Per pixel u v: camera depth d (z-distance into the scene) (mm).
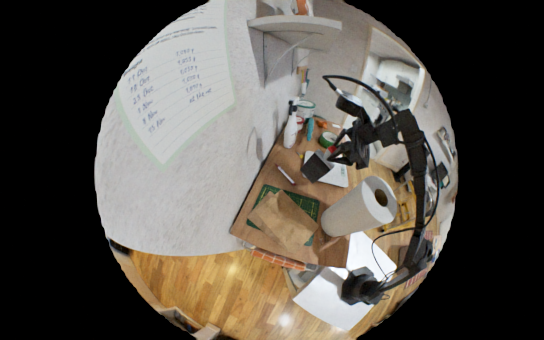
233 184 320
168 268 645
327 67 933
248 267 833
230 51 128
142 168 76
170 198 127
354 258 366
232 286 700
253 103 286
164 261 681
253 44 165
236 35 111
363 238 417
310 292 297
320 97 1283
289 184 448
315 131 679
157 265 606
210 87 138
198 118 143
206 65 107
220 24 65
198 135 156
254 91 267
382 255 341
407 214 929
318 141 618
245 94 236
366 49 515
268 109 402
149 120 70
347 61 768
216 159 220
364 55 598
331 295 275
